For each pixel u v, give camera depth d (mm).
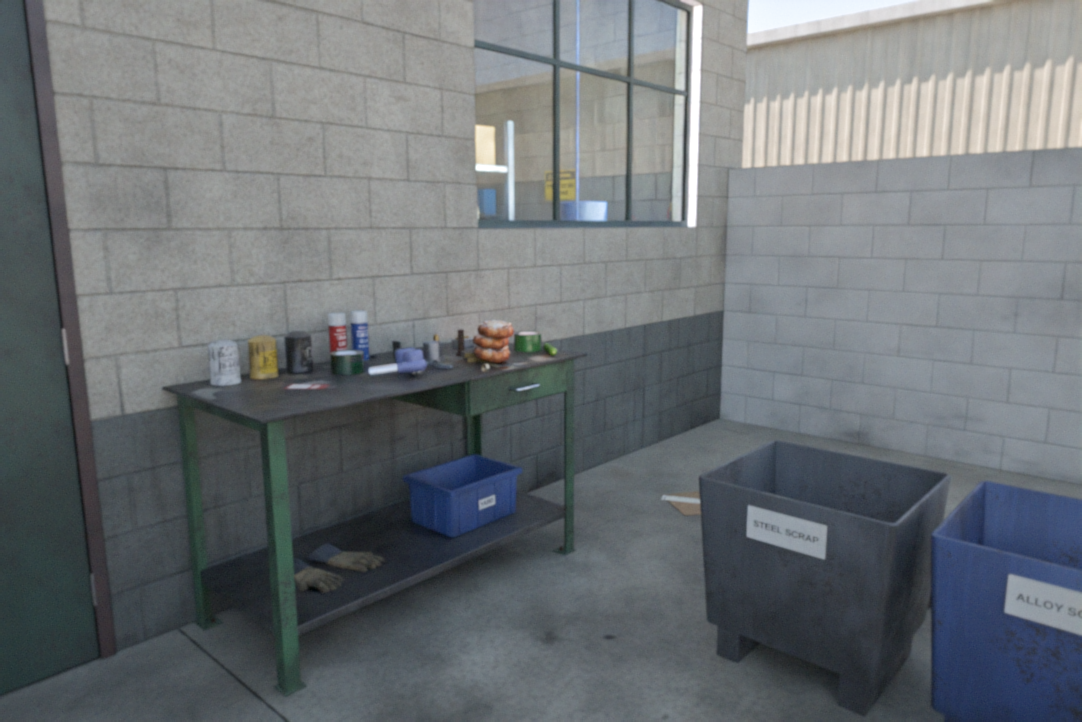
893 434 4666
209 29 2500
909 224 4446
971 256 4247
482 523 3025
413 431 3343
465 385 2680
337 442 3052
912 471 2433
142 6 2341
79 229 2283
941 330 4403
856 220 4648
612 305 4351
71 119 2232
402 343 3244
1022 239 4073
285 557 2205
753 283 5167
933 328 4431
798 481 2697
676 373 4963
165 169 2448
